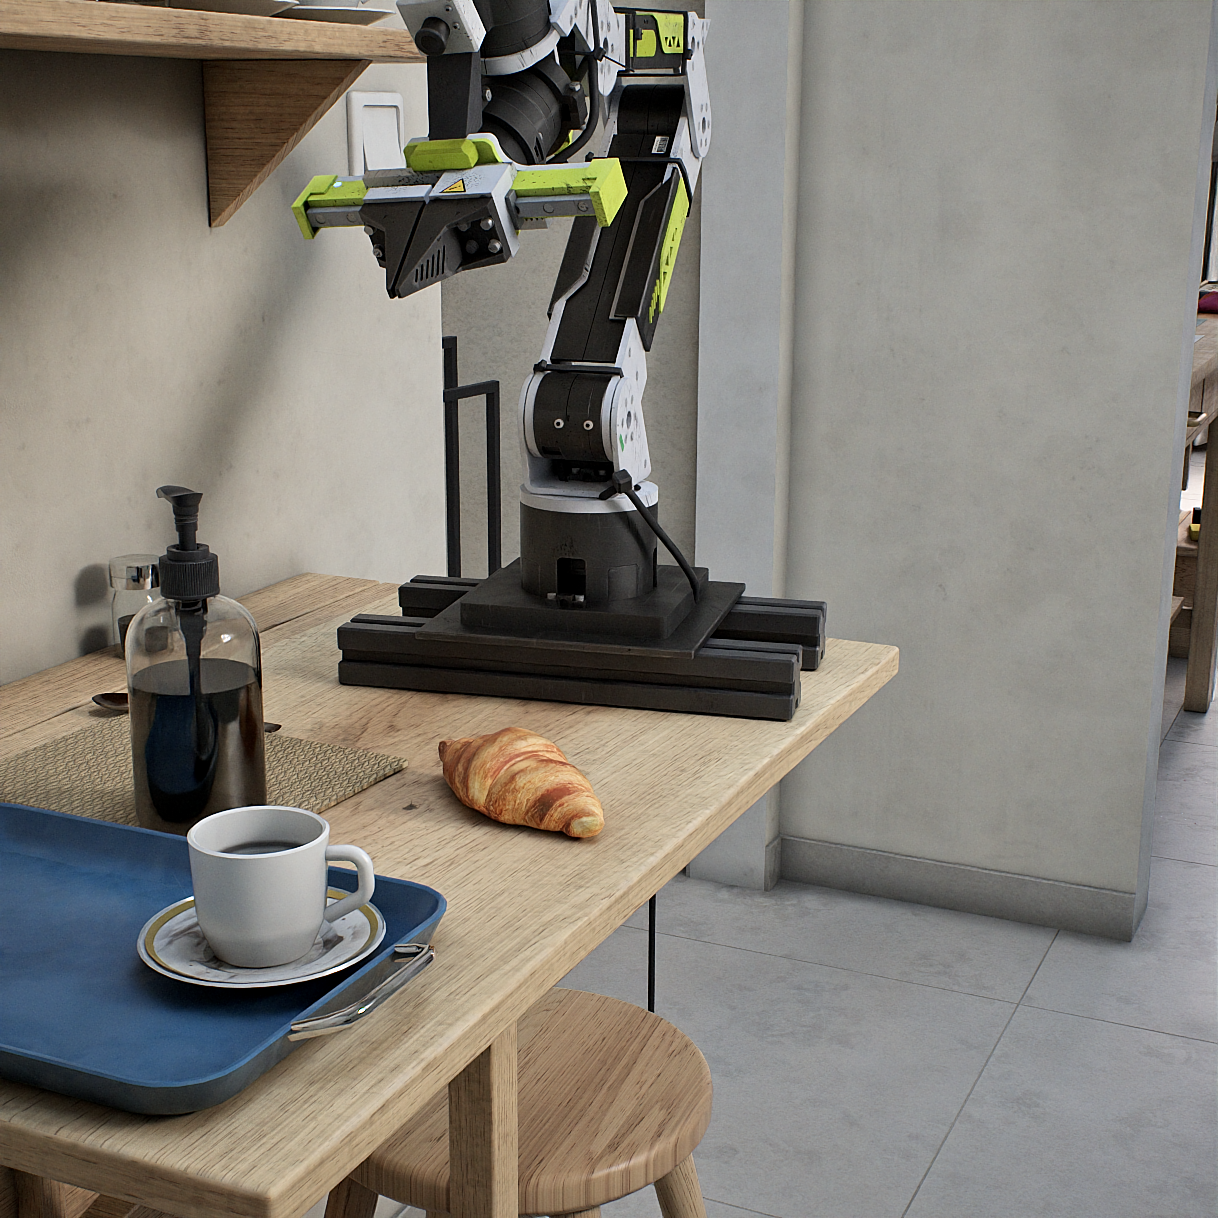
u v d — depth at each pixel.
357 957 0.820
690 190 1.327
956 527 2.617
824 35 2.535
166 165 1.360
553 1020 1.445
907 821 2.753
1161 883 2.850
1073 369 2.500
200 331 1.417
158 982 0.826
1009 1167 2.077
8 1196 1.298
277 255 1.497
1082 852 2.651
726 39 2.532
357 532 1.652
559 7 1.041
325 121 1.537
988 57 2.453
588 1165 1.243
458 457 2.801
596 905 0.917
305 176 1.520
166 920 0.857
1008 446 2.560
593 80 1.077
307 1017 0.757
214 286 1.427
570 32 1.093
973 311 2.537
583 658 1.218
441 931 0.886
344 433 1.615
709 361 2.650
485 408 2.887
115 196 1.314
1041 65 2.427
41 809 0.976
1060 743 2.628
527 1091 1.343
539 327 2.816
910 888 2.768
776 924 2.695
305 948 0.832
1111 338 2.470
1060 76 2.421
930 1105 2.205
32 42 1.084
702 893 2.802
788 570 2.739
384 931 0.844
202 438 1.434
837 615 2.723
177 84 1.362
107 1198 1.267
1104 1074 2.280
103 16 1.035
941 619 2.658
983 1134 2.144
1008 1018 2.419
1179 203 2.396
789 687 1.196
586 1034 1.424
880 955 2.598
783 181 2.544
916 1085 2.250
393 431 1.688
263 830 0.860
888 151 2.535
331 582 1.544
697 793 1.069
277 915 0.812
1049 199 2.462
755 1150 2.107
